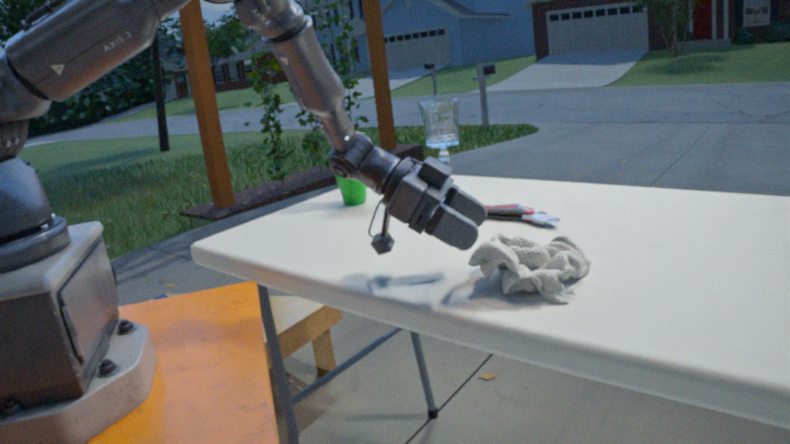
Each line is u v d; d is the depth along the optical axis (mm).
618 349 478
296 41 524
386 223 709
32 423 441
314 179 5187
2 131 461
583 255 661
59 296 449
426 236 864
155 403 528
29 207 483
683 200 864
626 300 563
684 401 439
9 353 435
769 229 686
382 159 659
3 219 458
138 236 3936
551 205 938
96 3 428
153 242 3759
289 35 523
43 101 464
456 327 596
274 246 911
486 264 628
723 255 631
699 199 857
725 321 486
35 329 437
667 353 454
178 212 4563
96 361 522
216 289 823
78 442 462
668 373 442
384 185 660
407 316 644
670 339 474
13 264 458
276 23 512
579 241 753
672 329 490
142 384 531
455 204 698
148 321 731
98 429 481
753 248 636
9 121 472
